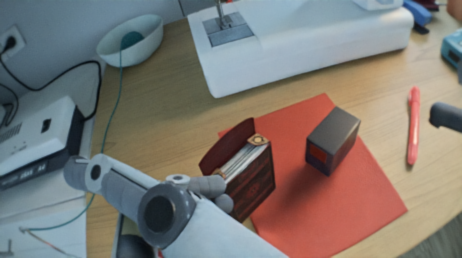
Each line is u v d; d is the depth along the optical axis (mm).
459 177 226
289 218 258
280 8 386
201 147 340
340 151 242
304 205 263
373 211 239
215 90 367
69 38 586
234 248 63
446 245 709
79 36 593
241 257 60
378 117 312
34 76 623
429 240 756
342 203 254
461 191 215
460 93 300
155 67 482
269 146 219
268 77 370
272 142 321
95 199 319
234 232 69
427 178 242
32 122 391
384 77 354
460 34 329
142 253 80
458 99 295
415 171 252
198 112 381
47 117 385
